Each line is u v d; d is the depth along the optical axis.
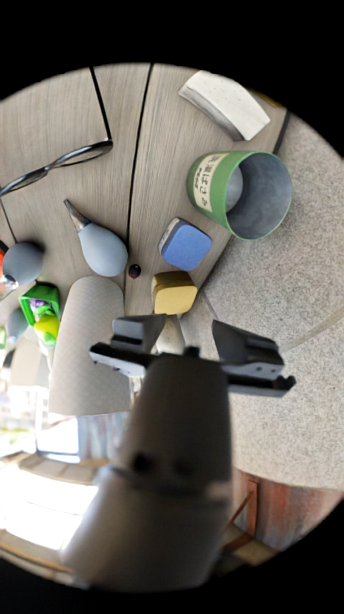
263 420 0.124
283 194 0.053
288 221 0.077
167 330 0.299
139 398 0.061
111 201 0.127
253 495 0.077
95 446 2.079
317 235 0.050
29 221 0.121
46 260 0.182
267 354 0.065
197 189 0.095
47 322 0.211
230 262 0.192
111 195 0.120
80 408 0.118
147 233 0.172
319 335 0.069
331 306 0.054
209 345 0.267
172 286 0.215
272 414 0.113
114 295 0.231
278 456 0.081
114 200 0.126
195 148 0.068
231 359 0.092
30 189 0.087
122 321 0.101
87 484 1.268
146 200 0.130
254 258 0.144
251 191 0.090
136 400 0.063
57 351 0.161
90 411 0.119
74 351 0.151
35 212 0.114
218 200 0.077
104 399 0.133
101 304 0.199
